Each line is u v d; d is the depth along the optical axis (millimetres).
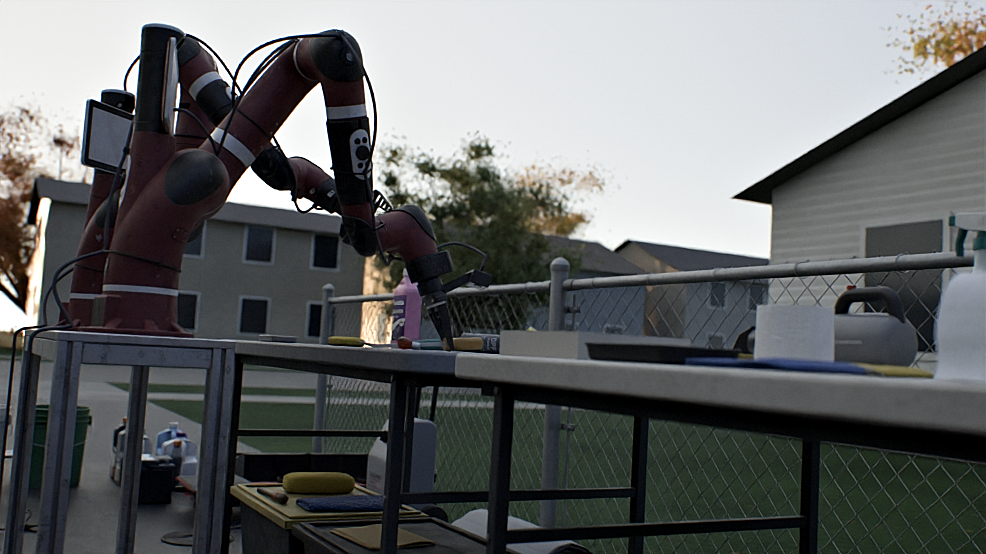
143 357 1671
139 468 2459
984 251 1458
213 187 1830
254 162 2305
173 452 4516
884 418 807
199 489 1732
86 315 2250
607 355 1246
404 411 1763
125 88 2386
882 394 811
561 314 3326
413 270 2152
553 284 3342
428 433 3742
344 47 1958
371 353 1803
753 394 944
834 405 855
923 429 779
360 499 2554
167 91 1730
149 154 1795
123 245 1756
